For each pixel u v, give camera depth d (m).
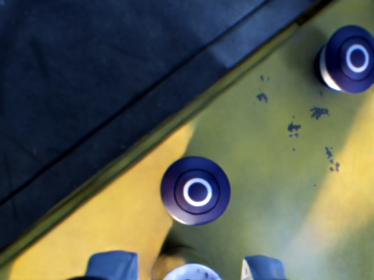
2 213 1.003
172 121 0.635
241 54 1.143
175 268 0.226
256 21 1.140
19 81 0.962
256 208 0.283
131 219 0.253
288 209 0.293
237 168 0.272
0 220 1.005
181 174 0.222
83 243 0.246
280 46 0.268
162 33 1.056
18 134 0.983
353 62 0.243
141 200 0.253
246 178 0.276
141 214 0.255
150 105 1.080
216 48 1.114
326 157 0.296
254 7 1.133
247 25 1.133
